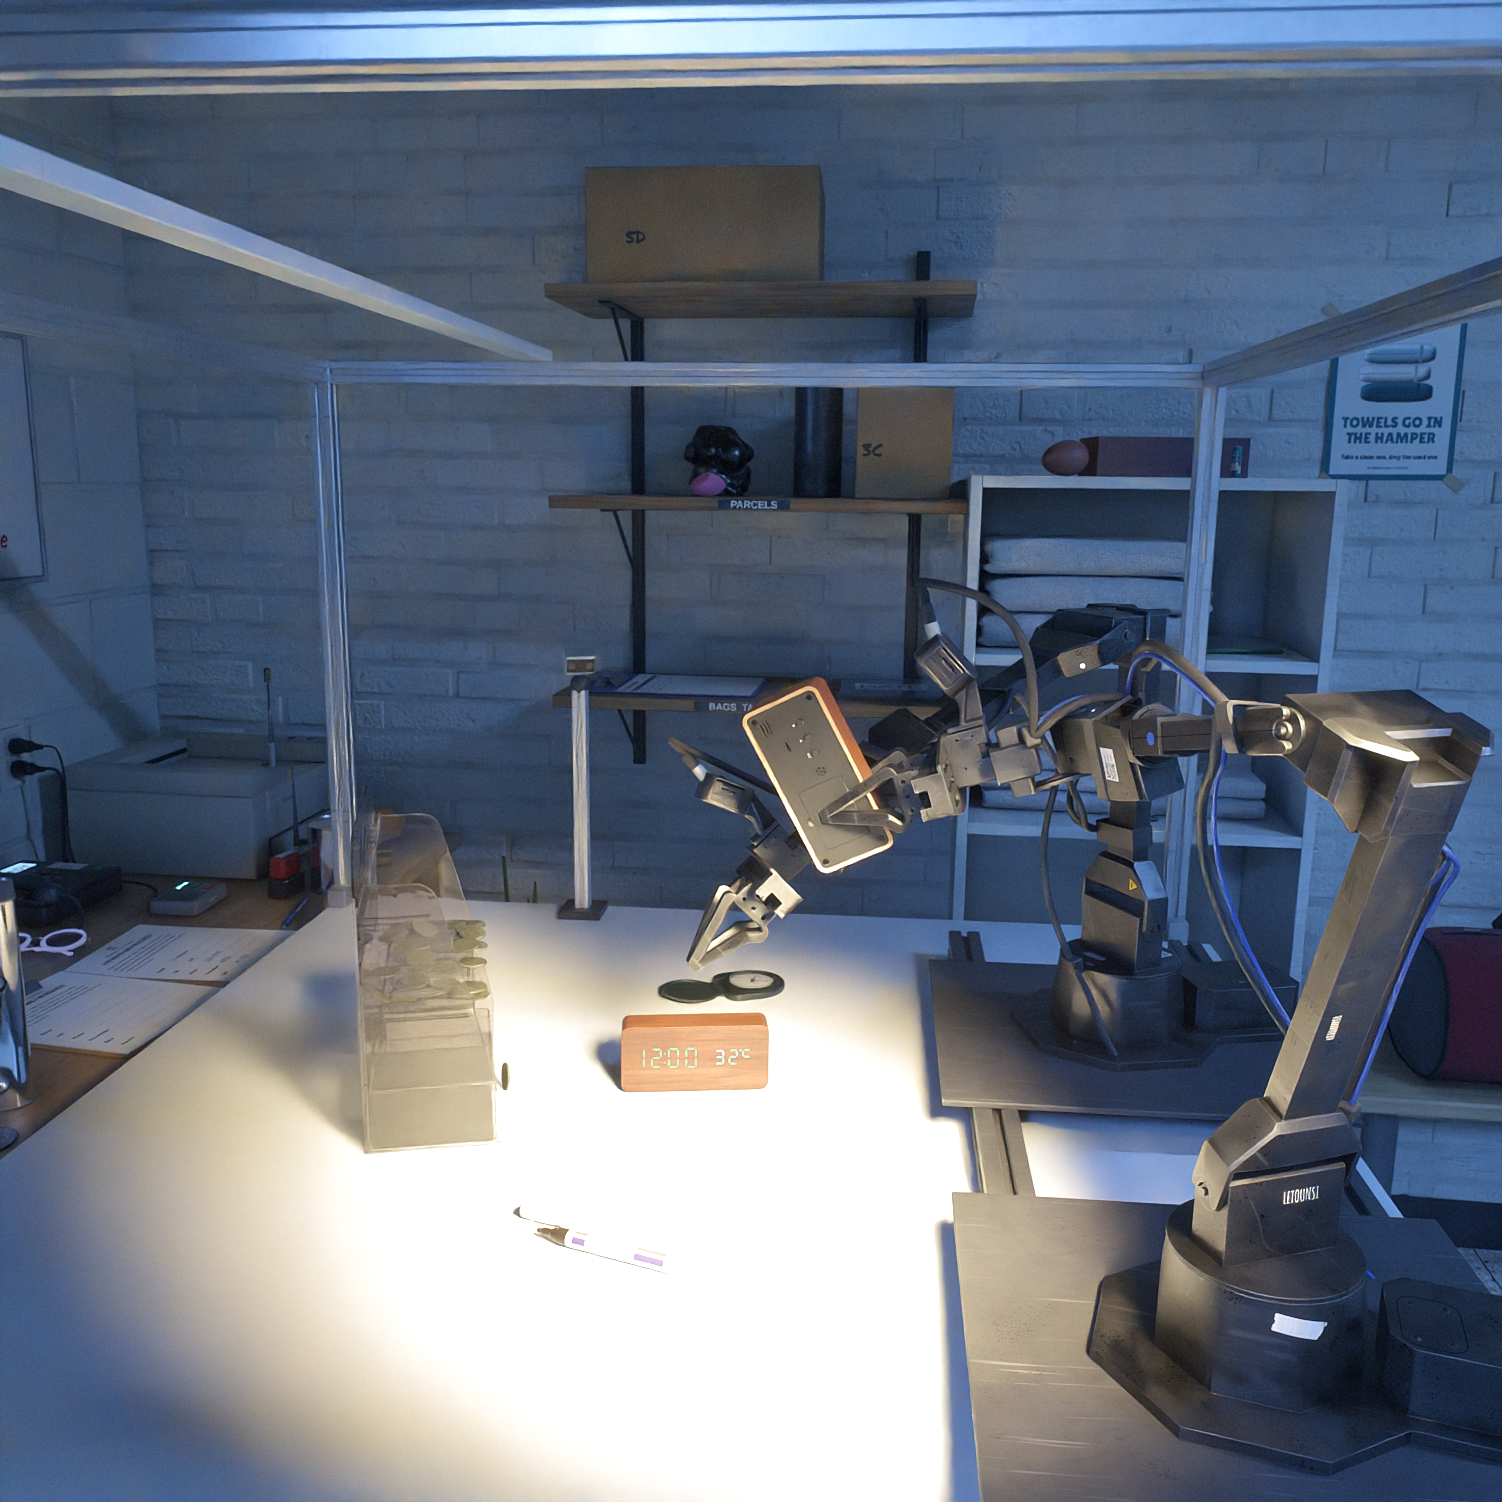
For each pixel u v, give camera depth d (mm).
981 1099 1256
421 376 1805
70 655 2465
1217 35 382
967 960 1658
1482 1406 806
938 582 1044
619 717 2627
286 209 2520
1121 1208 1070
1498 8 374
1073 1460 794
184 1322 988
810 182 2130
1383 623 2404
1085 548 2143
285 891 2237
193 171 2532
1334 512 2018
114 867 2259
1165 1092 1275
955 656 1050
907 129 2349
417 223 2494
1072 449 2179
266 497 2635
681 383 1775
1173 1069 1325
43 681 2393
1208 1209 854
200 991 1828
